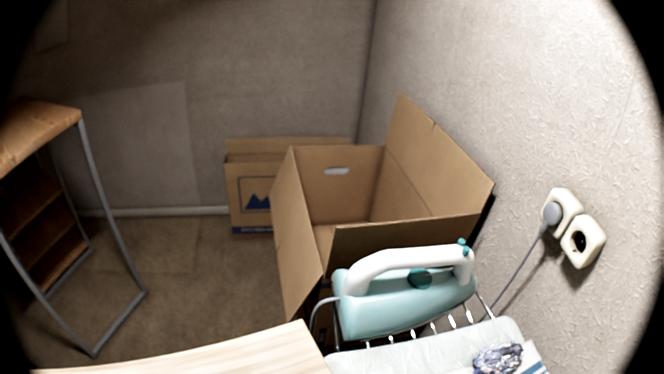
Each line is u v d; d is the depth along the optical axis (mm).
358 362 415
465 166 703
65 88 1169
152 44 1198
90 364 964
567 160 424
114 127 1405
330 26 1328
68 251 1374
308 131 1665
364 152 1150
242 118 1551
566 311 409
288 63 1415
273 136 1647
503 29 534
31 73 1015
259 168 1493
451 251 436
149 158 1573
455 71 757
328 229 1313
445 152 784
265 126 1603
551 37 403
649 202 244
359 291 433
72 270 1334
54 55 1025
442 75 826
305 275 729
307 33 1334
